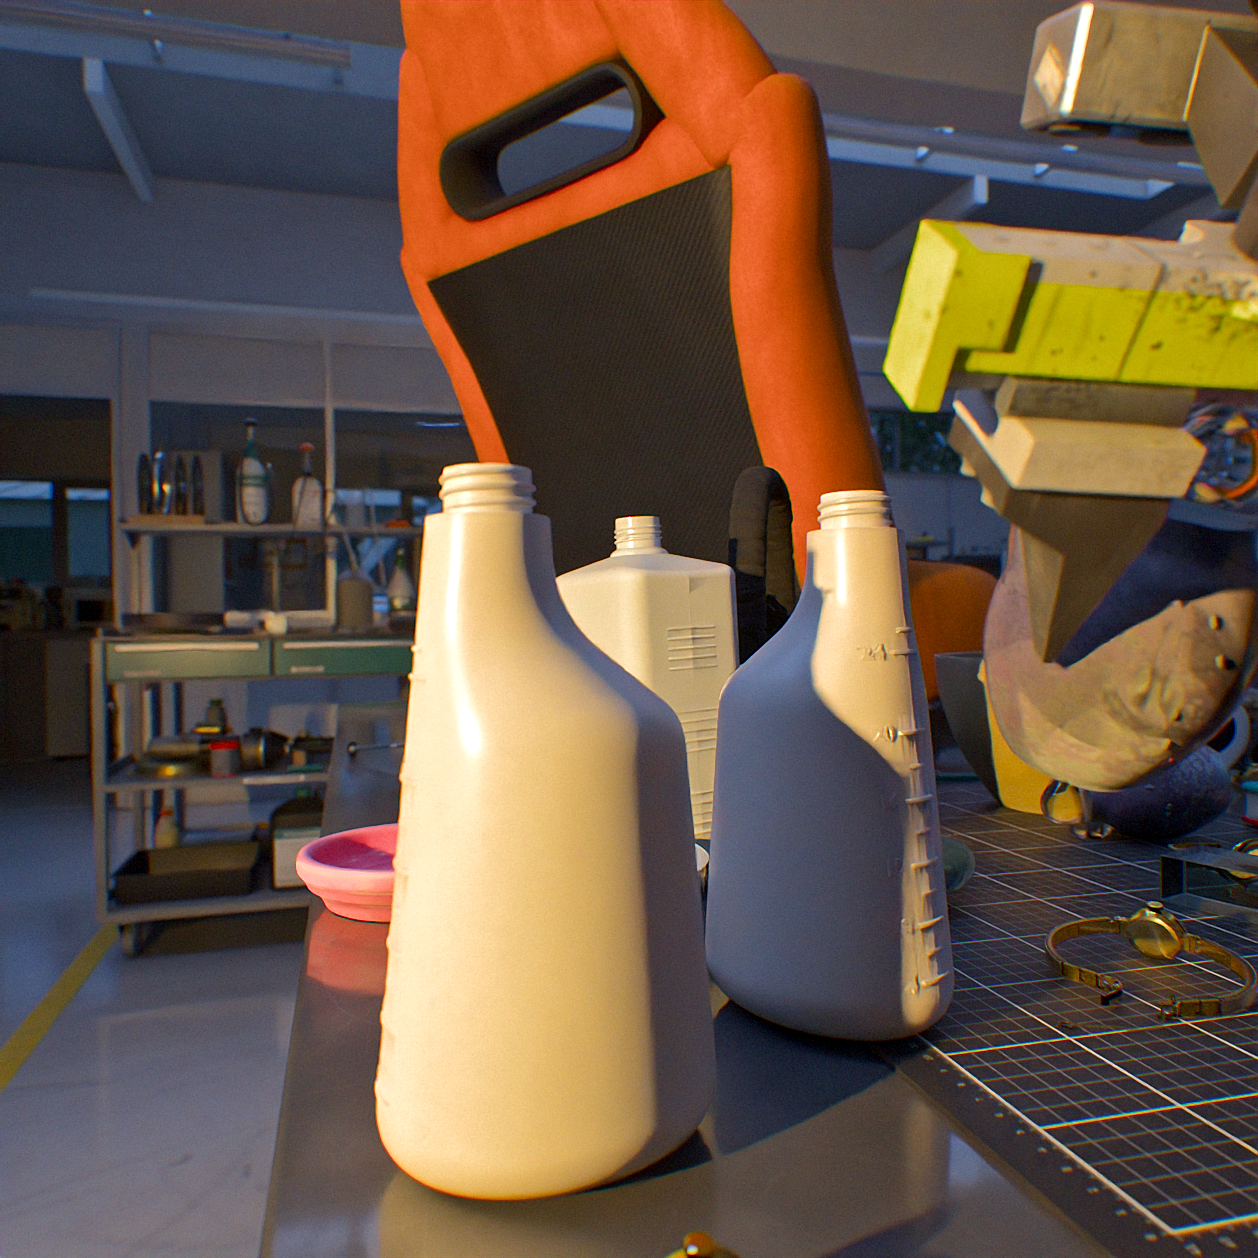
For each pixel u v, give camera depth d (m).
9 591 6.893
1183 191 7.948
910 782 0.341
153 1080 1.972
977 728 0.732
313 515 3.129
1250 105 0.219
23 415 7.122
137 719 3.063
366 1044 0.352
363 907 0.493
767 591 0.669
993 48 3.808
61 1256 1.422
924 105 3.920
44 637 6.745
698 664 0.499
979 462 0.218
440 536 0.264
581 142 7.007
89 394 4.919
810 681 0.342
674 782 0.271
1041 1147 0.274
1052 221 8.518
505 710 0.251
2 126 6.679
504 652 0.257
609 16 0.888
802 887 0.339
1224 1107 0.295
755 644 0.580
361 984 0.411
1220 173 0.228
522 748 0.249
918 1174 0.266
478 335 1.153
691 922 0.274
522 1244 0.238
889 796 0.337
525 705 0.252
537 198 1.040
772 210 0.878
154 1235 1.469
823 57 3.606
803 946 0.338
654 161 0.929
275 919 3.044
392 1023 0.261
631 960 0.255
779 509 0.694
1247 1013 0.364
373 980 0.416
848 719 0.337
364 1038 0.358
